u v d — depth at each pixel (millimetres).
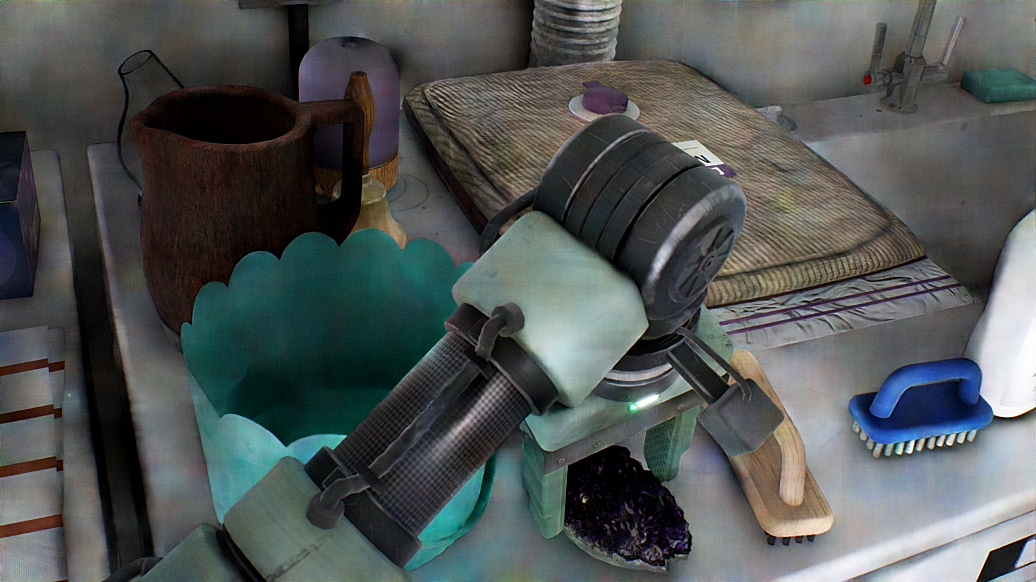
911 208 1545
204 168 656
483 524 628
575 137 439
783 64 1498
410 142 1059
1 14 1041
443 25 1245
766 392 657
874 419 696
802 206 892
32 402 685
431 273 676
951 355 811
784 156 973
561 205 435
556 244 423
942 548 669
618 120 448
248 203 672
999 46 1667
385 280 689
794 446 620
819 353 801
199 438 673
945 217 1586
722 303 796
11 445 650
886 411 696
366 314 700
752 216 870
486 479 644
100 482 668
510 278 408
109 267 833
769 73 1495
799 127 1443
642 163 426
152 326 770
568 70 1120
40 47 1071
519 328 394
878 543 638
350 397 712
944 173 1542
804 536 638
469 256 882
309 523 372
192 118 731
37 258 834
